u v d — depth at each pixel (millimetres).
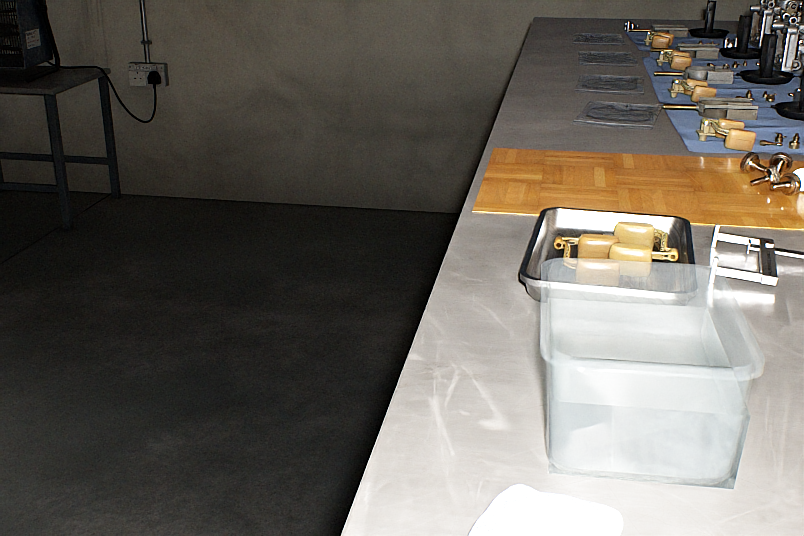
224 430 2164
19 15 3319
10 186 3443
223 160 3750
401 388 502
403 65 3485
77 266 3122
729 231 739
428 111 3531
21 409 2254
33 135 3860
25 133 3863
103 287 2955
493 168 907
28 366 2459
